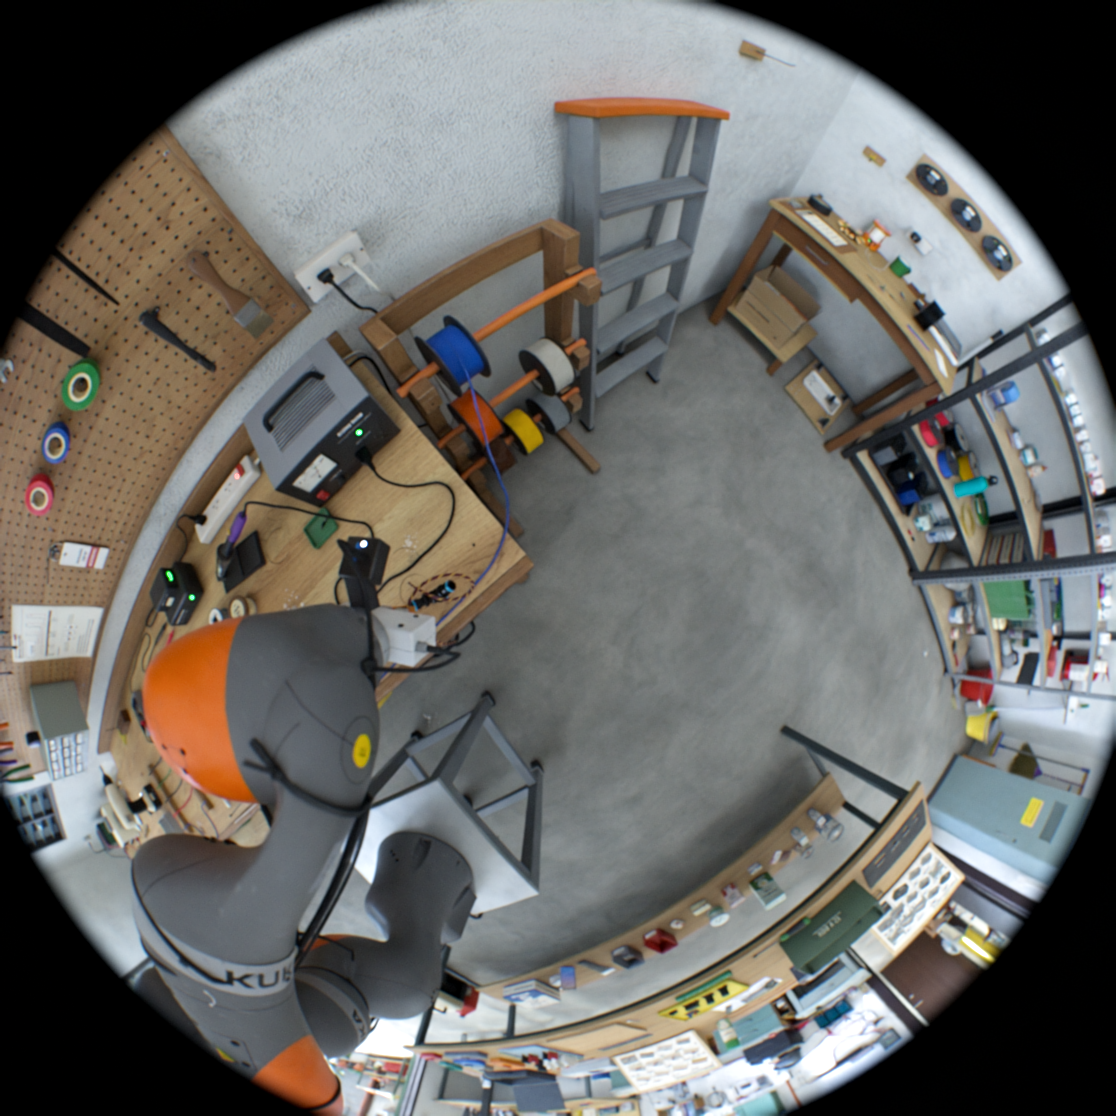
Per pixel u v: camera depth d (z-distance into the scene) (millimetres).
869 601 1427
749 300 1242
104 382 169
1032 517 522
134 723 525
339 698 174
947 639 1311
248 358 397
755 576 1435
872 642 1414
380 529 559
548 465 1462
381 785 934
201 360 299
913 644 1410
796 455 1471
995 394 539
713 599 1429
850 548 1444
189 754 115
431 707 1402
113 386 190
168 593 462
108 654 443
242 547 551
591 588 1432
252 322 325
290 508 458
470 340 537
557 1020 1228
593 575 1435
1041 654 506
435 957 355
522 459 1464
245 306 293
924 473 1198
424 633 348
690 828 1363
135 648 533
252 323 328
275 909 98
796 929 498
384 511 561
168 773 515
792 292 1155
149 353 220
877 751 1372
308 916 1293
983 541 932
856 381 1382
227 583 547
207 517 529
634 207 507
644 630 1422
